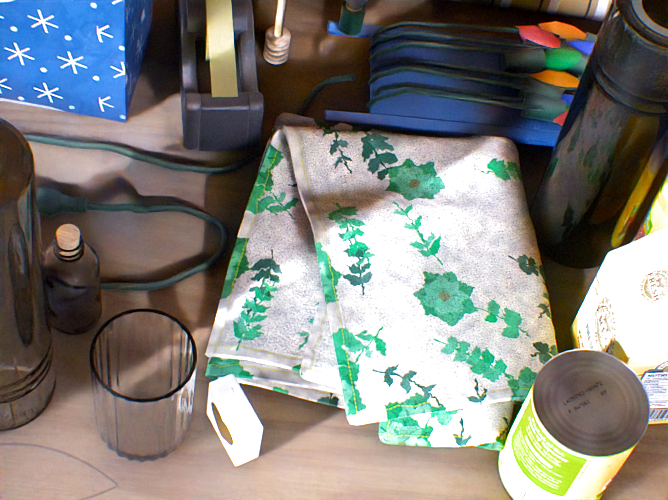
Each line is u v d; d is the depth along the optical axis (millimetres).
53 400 953
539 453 890
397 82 1101
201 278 1019
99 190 1052
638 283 921
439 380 959
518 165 1071
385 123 1075
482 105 1098
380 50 1103
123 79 1046
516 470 928
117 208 1031
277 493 934
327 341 975
